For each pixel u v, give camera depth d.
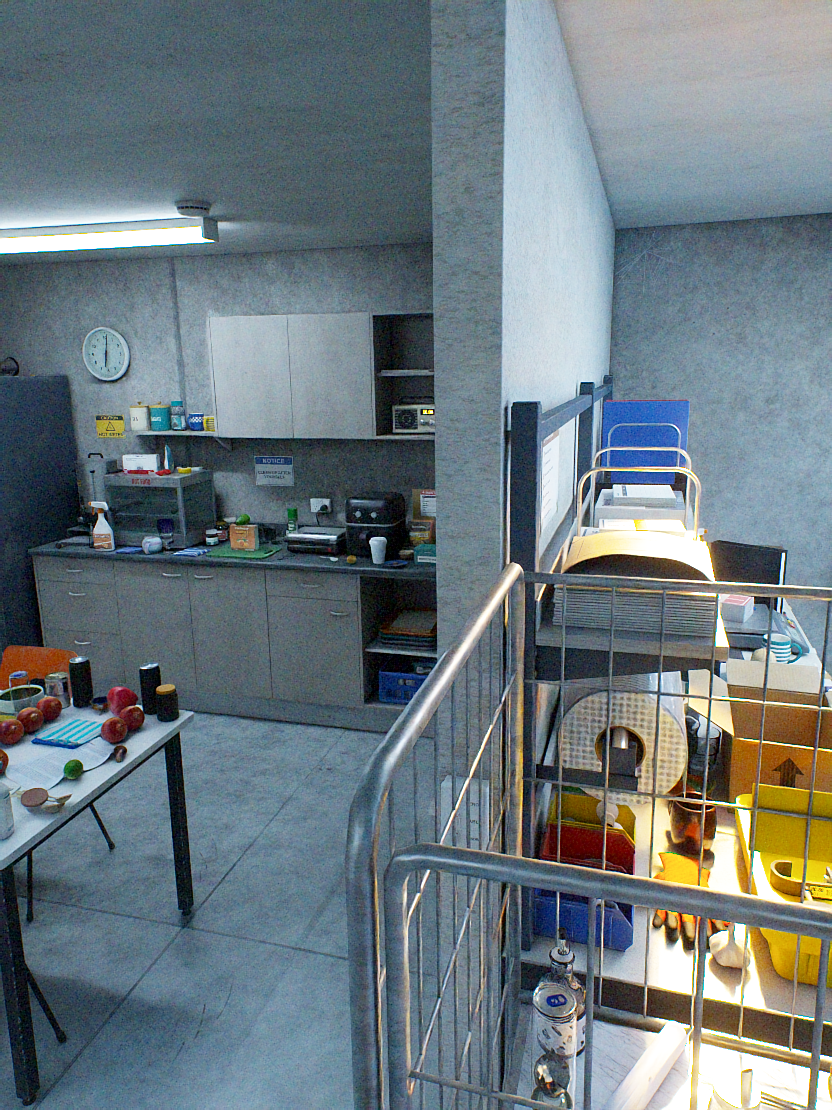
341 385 4.016
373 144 2.257
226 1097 2.111
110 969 2.559
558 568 1.463
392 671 4.275
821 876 1.514
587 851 1.554
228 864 3.069
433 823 3.309
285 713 4.275
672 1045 1.127
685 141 2.307
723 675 2.480
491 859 0.480
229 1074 2.176
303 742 4.041
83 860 3.120
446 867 0.485
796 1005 1.226
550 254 1.552
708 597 1.158
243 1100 2.101
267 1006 2.395
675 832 1.585
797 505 3.823
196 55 1.614
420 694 0.640
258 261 4.307
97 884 2.974
